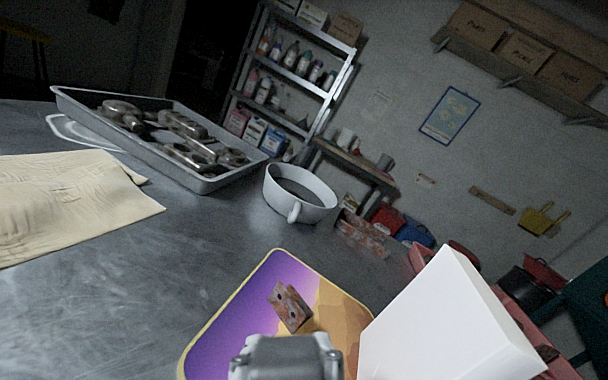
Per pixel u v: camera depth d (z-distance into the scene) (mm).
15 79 1755
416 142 2136
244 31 9653
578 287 1454
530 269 1962
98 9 1919
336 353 127
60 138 360
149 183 372
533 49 1568
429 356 179
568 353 1759
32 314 176
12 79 1741
